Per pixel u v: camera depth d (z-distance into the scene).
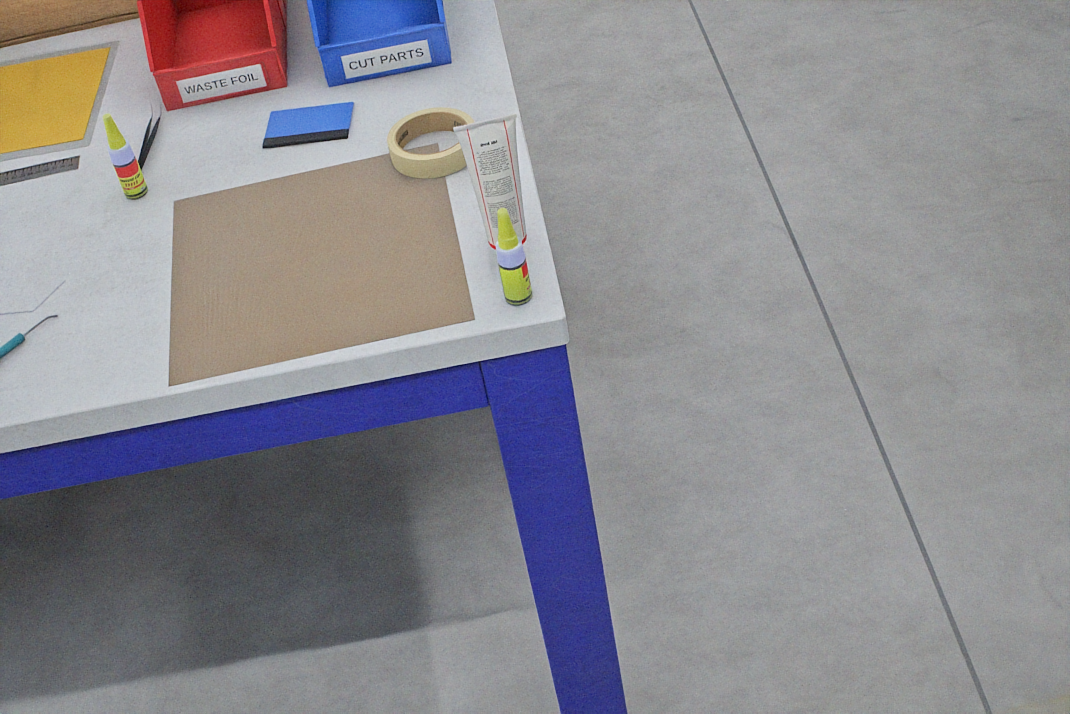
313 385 1.377
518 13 3.505
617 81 3.233
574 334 2.658
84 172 1.652
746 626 2.149
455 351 1.371
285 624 2.270
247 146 1.641
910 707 2.010
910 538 2.222
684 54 3.276
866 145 2.944
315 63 1.750
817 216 2.804
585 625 1.704
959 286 2.609
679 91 3.172
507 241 1.329
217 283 1.467
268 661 2.223
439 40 1.682
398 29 1.773
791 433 2.412
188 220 1.553
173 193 1.595
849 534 2.244
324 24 1.767
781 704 2.045
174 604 2.329
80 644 2.295
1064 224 2.690
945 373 2.460
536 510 1.550
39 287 1.507
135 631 2.299
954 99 3.018
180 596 2.340
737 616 2.164
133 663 2.254
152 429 1.397
